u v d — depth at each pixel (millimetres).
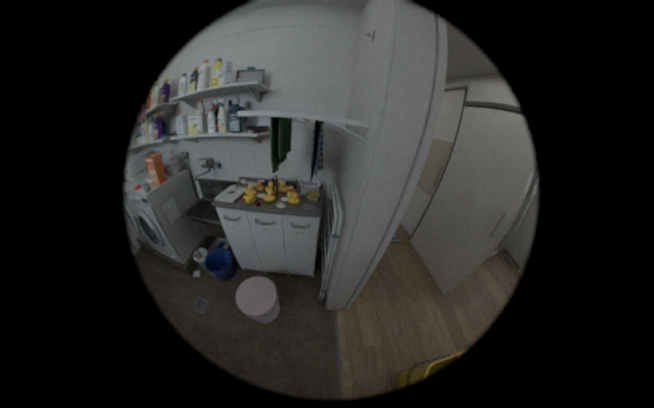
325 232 1451
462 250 1066
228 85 611
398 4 167
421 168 447
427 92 324
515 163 560
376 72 409
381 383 431
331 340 802
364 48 548
